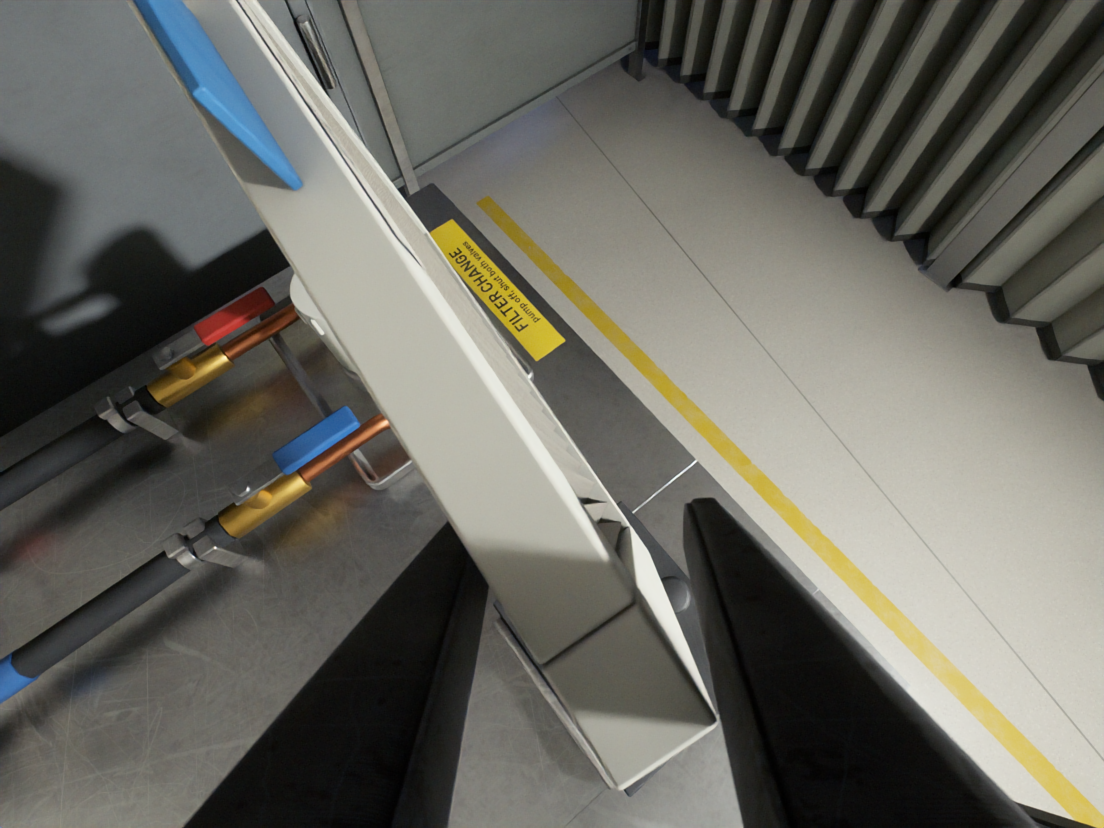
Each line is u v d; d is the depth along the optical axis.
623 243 1.723
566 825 0.403
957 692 1.216
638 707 0.073
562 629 0.075
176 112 0.554
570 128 1.922
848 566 1.327
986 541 1.337
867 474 1.412
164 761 0.429
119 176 0.563
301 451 0.441
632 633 0.074
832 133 1.625
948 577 1.309
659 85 1.985
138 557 0.492
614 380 0.539
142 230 0.615
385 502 0.502
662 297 1.641
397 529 0.492
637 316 1.619
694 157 1.847
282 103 0.093
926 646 1.254
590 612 0.075
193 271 0.687
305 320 0.450
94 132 0.524
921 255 1.661
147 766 0.429
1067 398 1.468
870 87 1.500
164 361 0.481
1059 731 1.181
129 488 0.517
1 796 0.425
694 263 1.683
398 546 0.486
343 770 0.055
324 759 0.056
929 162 1.512
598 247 1.721
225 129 0.093
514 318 0.571
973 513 1.363
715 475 1.427
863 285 1.628
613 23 1.784
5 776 0.430
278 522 0.499
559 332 0.563
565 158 1.869
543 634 0.076
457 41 1.497
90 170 0.544
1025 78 1.193
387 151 1.607
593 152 1.874
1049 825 0.427
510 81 1.698
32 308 0.602
